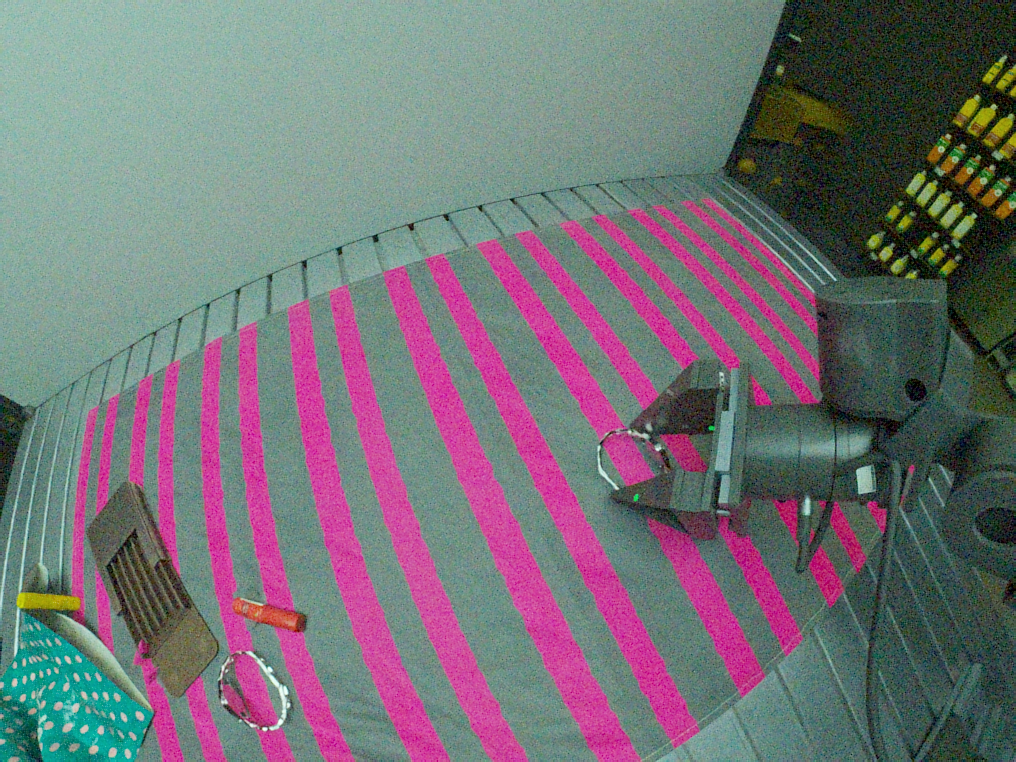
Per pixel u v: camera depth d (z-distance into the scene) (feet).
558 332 1.224
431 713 0.632
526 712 0.642
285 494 0.901
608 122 1.479
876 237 4.820
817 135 3.830
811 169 4.556
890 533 0.337
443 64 0.999
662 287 1.366
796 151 4.059
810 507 0.531
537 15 0.930
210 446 0.948
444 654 0.716
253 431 0.996
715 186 1.943
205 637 0.643
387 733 0.592
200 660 0.603
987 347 5.178
